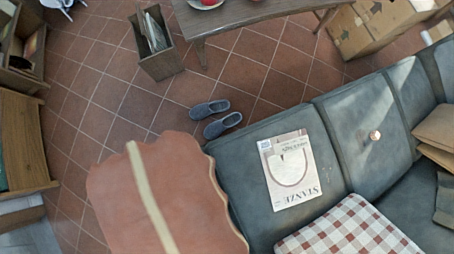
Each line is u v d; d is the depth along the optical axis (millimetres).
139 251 259
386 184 607
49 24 1237
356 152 625
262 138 635
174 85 1129
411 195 531
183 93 1122
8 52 683
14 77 763
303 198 591
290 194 595
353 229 434
